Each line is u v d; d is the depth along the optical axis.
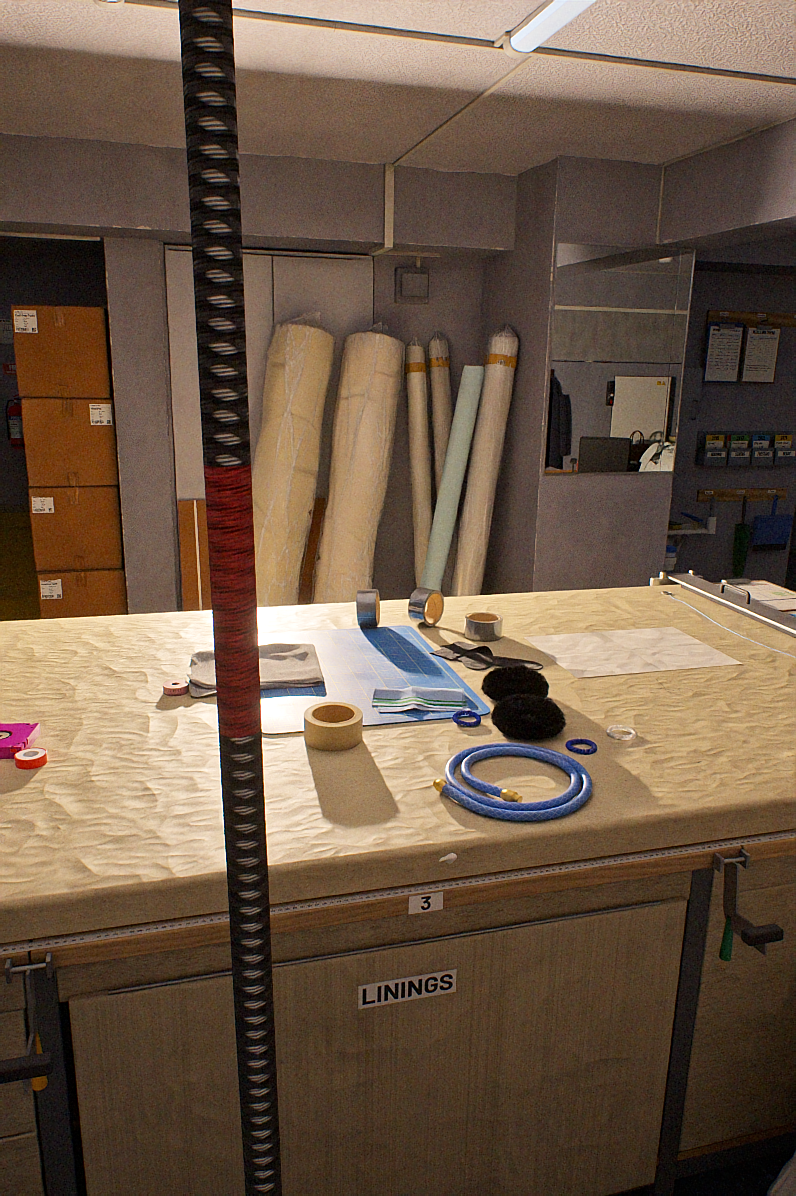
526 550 4.229
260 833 0.317
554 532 4.136
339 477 4.305
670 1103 1.542
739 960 1.499
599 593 2.622
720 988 1.504
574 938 1.366
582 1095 1.456
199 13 0.244
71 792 1.369
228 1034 1.239
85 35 2.422
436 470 4.565
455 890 1.238
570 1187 1.503
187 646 2.066
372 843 1.244
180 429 4.385
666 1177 1.588
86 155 3.607
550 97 2.899
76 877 1.149
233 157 0.257
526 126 3.262
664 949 1.422
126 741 1.554
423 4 2.162
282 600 4.223
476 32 2.339
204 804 1.341
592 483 4.124
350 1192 1.374
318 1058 1.292
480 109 3.054
